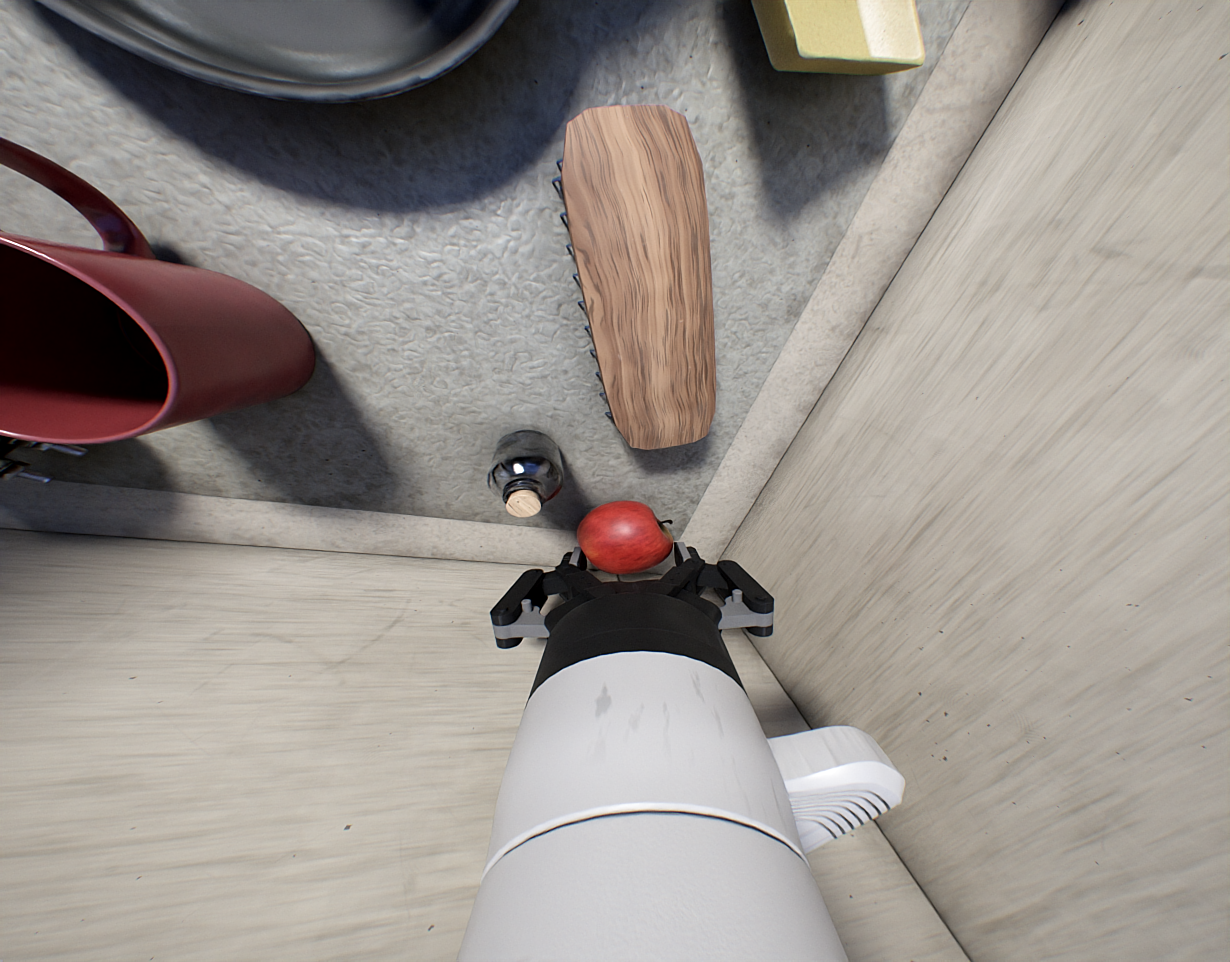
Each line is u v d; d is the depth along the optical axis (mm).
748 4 174
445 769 170
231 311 162
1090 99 177
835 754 124
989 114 215
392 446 252
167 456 231
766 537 315
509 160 188
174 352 131
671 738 92
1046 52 199
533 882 69
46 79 151
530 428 263
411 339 221
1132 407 143
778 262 235
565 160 164
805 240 231
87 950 107
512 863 75
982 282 203
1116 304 154
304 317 207
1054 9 195
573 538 323
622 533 259
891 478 226
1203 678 117
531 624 192
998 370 187
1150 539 133
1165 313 141
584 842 72
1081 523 149
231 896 122
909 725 188
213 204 177
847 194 222
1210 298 132
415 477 267
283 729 170
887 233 238
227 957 111
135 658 184
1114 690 133
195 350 139
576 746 92
